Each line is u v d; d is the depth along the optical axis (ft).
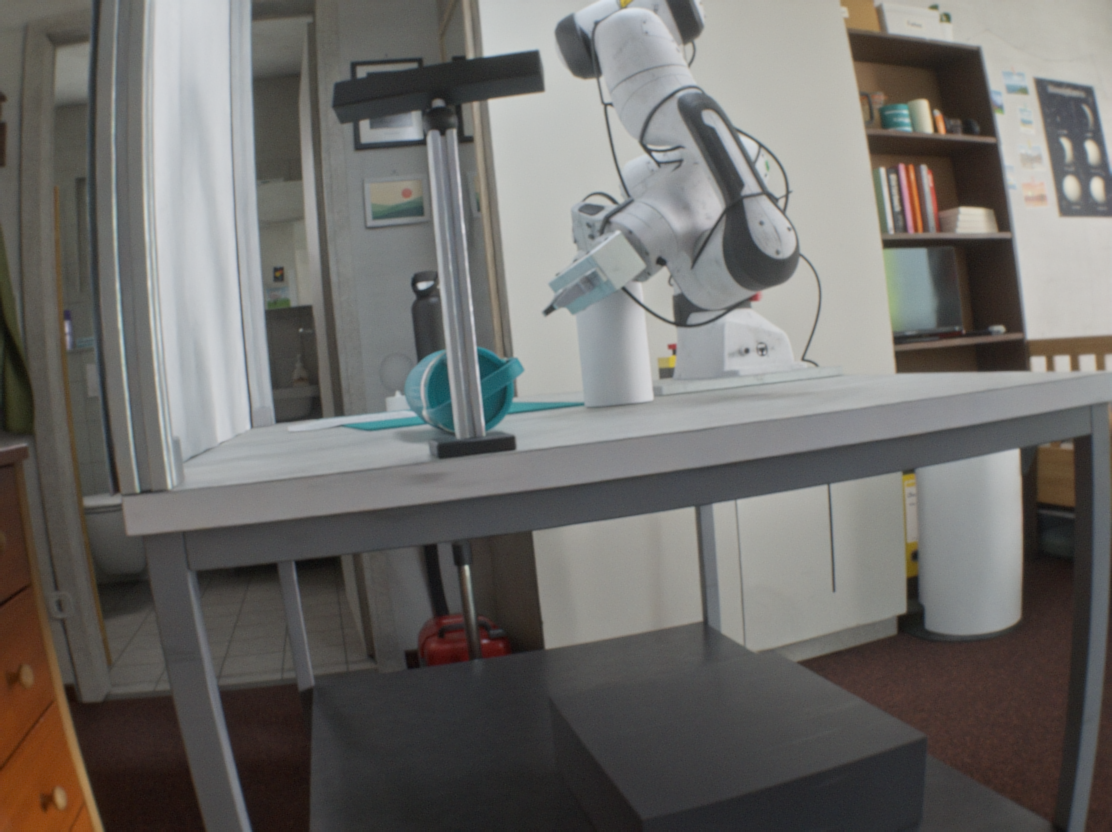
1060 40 10.377
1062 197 10.314
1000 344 9.386
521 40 6.568
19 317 7.417
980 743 5.154
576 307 3.550
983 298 9.581
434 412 2.720
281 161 14.267
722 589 7.037
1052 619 7.163
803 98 7.160
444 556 8.448
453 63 2.252
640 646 6.111
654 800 3.015
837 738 3.297
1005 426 2.601
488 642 7.030
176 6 3.290
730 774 3.141
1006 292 9.170
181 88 3.550
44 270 7.506
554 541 6.696
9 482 3.596
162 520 2.029
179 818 5.232
